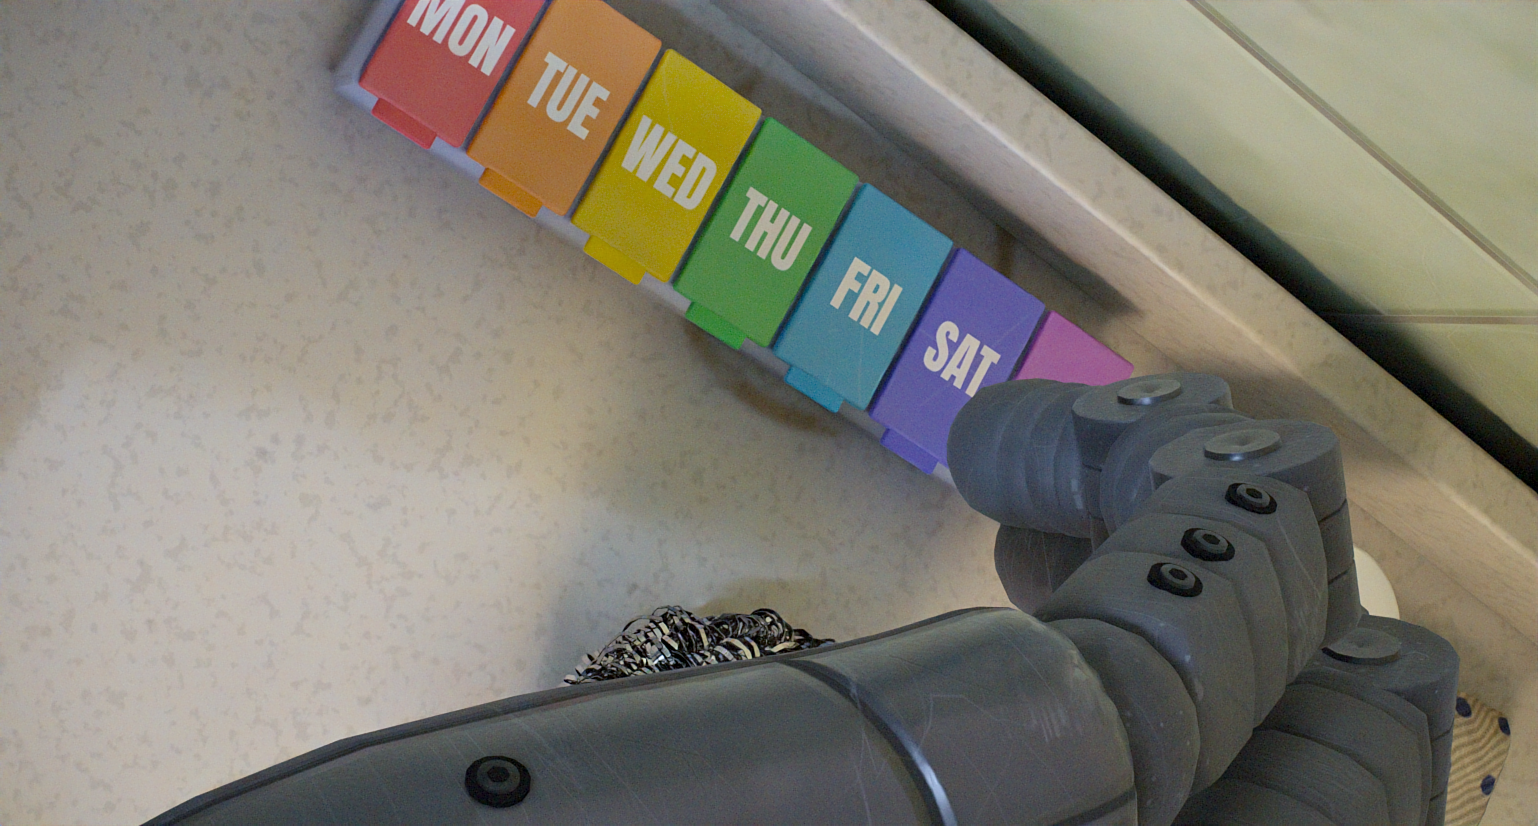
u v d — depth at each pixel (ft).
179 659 1.989
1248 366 2.181
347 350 2.029
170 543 1.985
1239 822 0.658
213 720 1.999
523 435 2.080
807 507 2.165
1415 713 0.729
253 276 2.003
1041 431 0.785
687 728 0.552
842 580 2.177
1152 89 2.028
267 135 2.004
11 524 1.944
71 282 1.955
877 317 2.090
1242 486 0.673
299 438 2.018
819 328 2.073
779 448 2.155
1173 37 1.926
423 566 2.054
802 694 0.565
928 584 2.204
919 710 0.567
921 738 0.563
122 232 1.968
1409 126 1.841
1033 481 0.786
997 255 2.220
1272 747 0.694
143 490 1.977
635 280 2.021
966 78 2.024
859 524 2.181
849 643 0.589
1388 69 1.783
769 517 2.153
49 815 1.957
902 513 2.194
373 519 2.039
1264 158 2.026
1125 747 0.581
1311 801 0.675
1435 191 1.910
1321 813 0.674
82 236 1.957
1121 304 2.219
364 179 2.031
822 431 2.168
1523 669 2.416
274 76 2.005
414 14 1.955
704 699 0.561
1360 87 1.830
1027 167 2.058
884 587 2.190
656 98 2.023
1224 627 0.628
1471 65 1.713
